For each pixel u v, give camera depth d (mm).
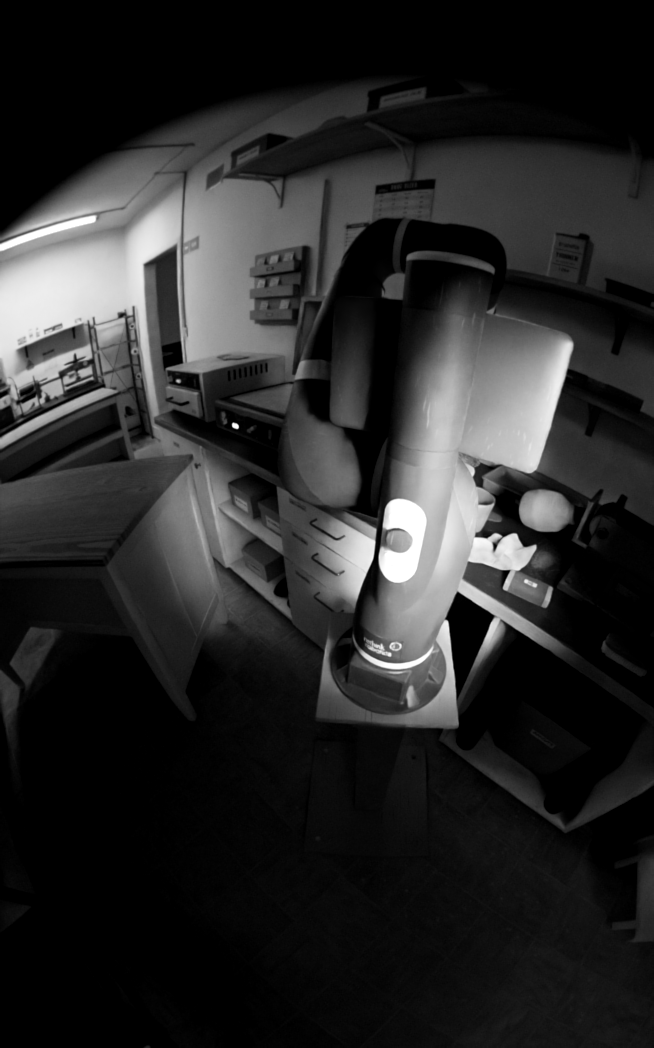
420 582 472
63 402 2225
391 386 357
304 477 481
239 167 680
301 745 1454
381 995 855
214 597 1614
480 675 1179
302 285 1297
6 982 423
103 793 1161
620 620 799
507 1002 837
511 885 1146
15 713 1266
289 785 1339
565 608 834
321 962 918
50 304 1700
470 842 1256
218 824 1192
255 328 1666
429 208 780
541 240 689
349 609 1295
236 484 1576
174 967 796
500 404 333
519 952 969
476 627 1896
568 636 775
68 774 1165
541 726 1143
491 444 369
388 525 425
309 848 1178
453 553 475
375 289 409
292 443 468
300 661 1726
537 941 995
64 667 1502
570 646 756
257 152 613
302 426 459
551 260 651
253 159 632
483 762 1360
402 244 361
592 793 1182
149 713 1439
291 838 1204
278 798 1298
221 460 1535
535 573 908
